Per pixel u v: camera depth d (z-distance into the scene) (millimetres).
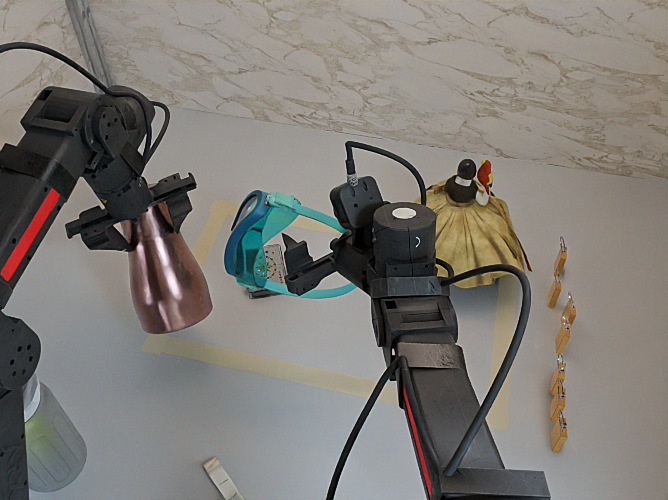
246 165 1304
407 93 1262
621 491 872
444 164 1306
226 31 1255
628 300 1082
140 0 1249
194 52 1310
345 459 519
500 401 960
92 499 865
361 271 692
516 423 937
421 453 482
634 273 1120
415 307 599
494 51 1153
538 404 957
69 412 948
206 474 888
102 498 866
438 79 1223
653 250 1155
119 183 748
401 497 867
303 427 933
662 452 908
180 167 1300
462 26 1133
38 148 630
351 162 656
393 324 576
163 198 836
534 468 893
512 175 1285
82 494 870
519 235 1179
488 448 454
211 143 1349
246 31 1244
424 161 1312
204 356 1011
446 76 1214
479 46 1153
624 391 971
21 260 601
